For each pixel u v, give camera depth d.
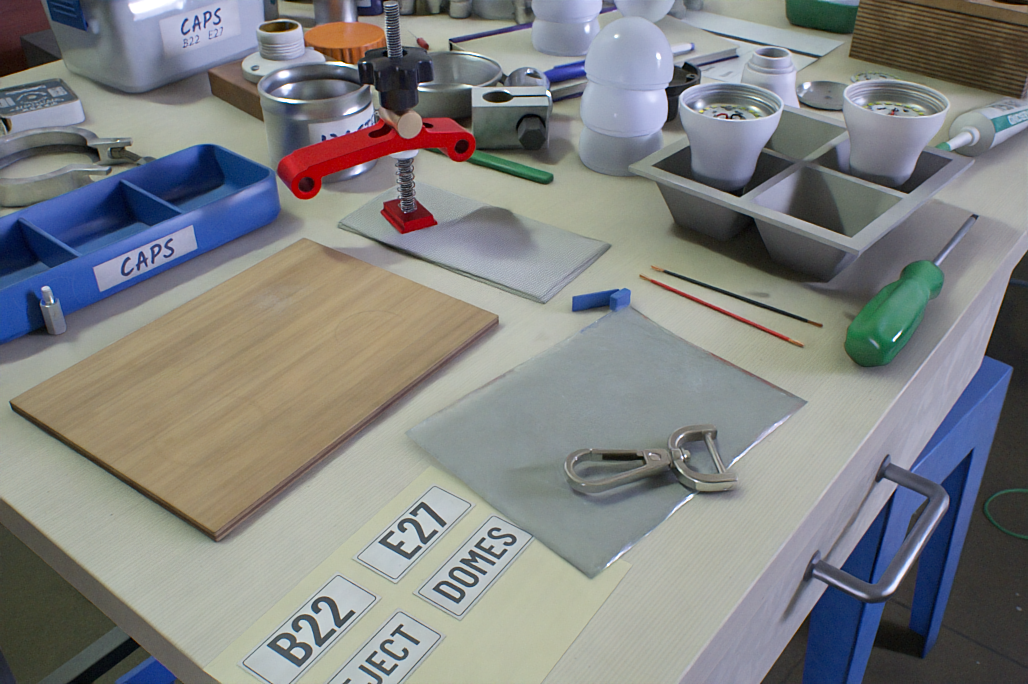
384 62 0.525
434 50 0.845
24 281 0.485
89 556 0.379
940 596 1.176
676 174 0.589
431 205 0.610
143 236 0.526
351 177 0.643
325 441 0.424
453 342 0.483
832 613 0.976
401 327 0.494
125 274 0.526
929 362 0.487
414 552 0.379
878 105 0.571
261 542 0.384
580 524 0.392
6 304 0.481
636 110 0.620
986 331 0.716
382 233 0.580
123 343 0.483
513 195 0.624
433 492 0.406
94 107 0.743
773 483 0.411
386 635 0.347
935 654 1.250
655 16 0.849
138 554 0.379
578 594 0.363
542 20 0.798
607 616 0.355
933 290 0.506
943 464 0.951
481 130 0.671
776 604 0.487
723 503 0.401
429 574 0.371
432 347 0.480
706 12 0.929
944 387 0.657
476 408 0.451
